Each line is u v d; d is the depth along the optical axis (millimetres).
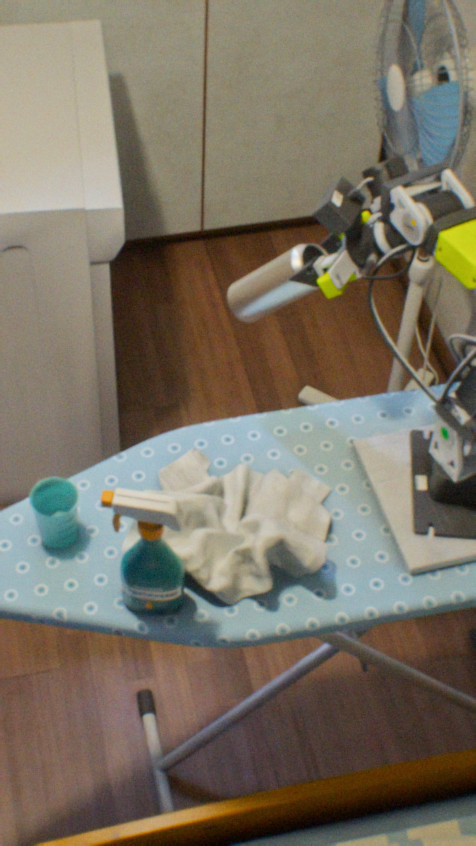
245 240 3309
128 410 2890
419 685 2060
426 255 2372
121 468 1669
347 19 2808
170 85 2846
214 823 1729
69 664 2432
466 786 1835
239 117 2961
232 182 3116
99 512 1618
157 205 3123
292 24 2787
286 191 3180
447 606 1539
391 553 1578
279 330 3076
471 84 2017
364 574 1556
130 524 1605
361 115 3036
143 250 3278
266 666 2432
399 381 2659
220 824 1738
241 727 2343
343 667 2432
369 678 2416
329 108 2998
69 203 2063
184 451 1690
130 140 2944
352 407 1748
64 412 2472
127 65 2778
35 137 2188
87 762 2292
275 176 3132
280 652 2454
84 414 2485
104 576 1550
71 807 2233
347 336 3063
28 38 2408
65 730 2336
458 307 2849
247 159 3068
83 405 2462
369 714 2364
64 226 2084
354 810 1811
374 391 2938
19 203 2062
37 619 1526
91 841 1703
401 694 2393
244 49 2812
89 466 2624
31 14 2627
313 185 3184
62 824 2211
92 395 2441
